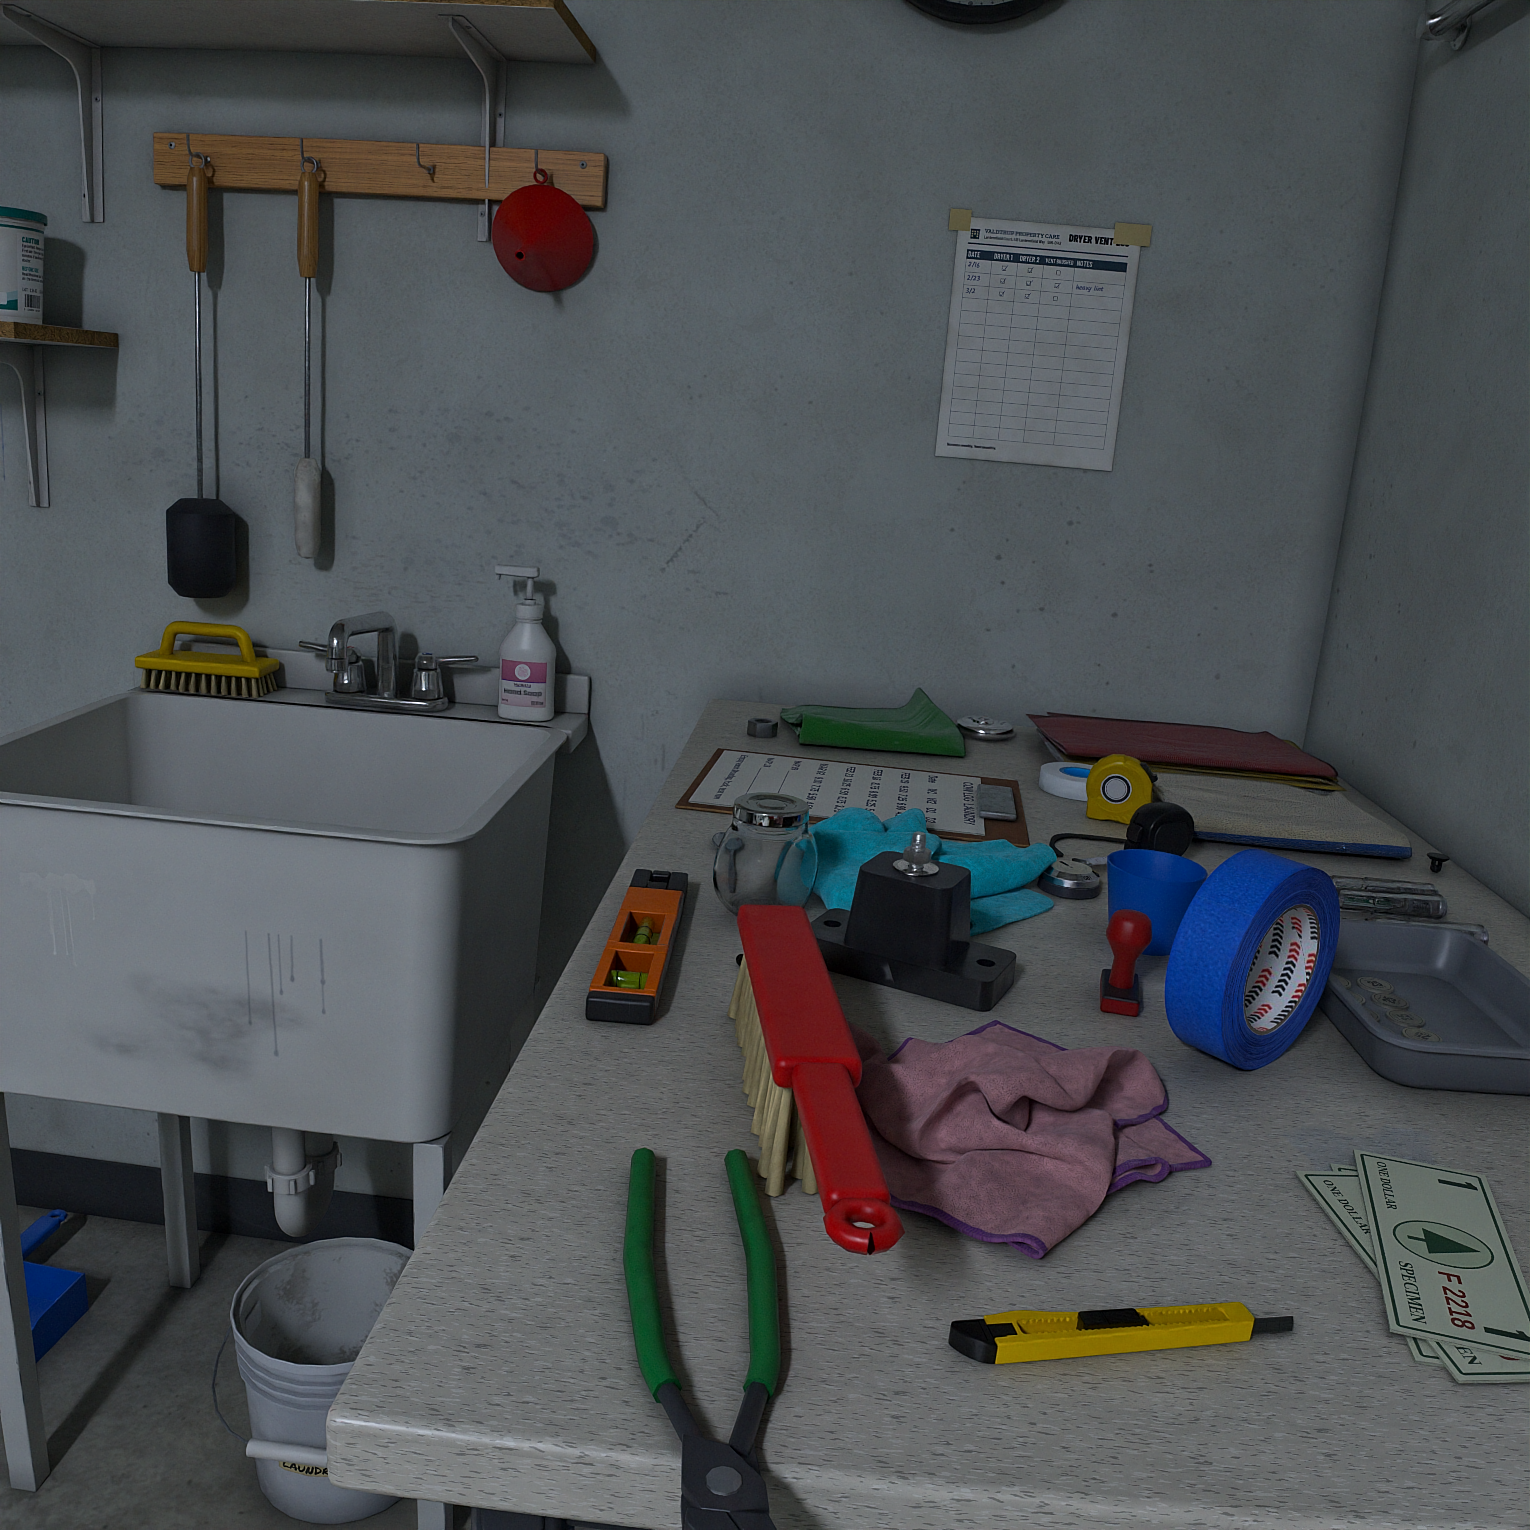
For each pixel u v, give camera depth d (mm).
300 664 1711
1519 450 1168
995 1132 630
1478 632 1222
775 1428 465
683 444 1621
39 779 1436
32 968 1260
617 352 1597
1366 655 1487
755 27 1492
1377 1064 766
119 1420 1578
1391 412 1467
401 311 1601
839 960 861
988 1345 503
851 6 1479
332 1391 1398
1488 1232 610
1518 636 1146
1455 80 1348
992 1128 631
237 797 1656
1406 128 1472
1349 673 1533
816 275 1559
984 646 1661
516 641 1619
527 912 1550
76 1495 1459
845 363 1583
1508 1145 701
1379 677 1445
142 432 1659
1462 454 1283
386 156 1537
